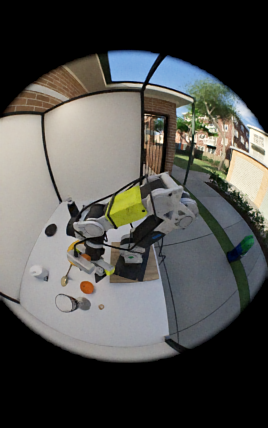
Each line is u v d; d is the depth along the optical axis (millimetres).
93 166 638
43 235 478
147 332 122
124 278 320
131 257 278
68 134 462
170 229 206
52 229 492
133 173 691
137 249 249
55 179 660
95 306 221
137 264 313
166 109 1517
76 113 373
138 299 255
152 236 218
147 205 154
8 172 200
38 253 366
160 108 1516
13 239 237
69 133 459
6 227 200
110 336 105
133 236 278
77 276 320
